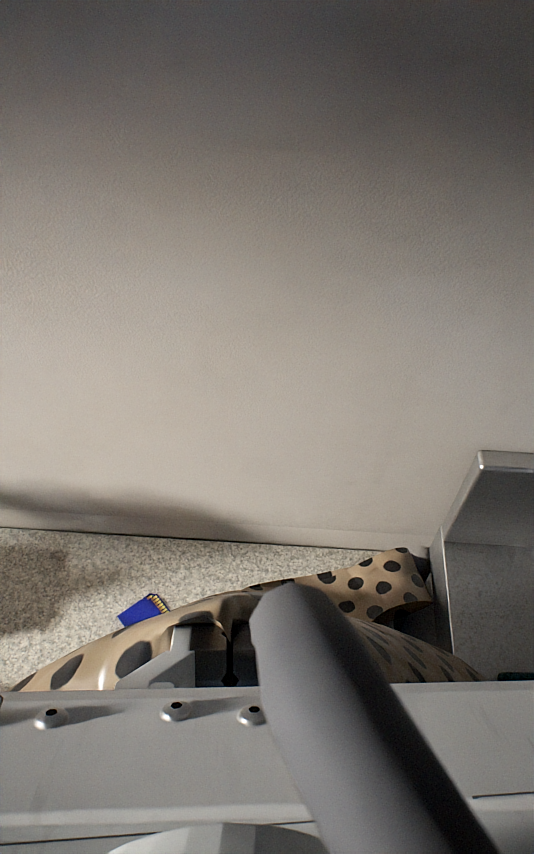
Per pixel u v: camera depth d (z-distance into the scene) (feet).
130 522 1.851
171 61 0.904
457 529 1.713
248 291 1.206
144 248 1.141
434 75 0.906
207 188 1.049
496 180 1.022
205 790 0.414
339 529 1.841
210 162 1.015
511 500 1.601
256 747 0.451
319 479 1.658
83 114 0.964
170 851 0.315
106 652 0.693
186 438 1.548
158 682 0.566
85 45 0.892
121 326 1.283
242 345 1.311
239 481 1.677
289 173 1.025
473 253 1.126
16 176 1.045
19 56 0.906
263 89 0.928
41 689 0.734
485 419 1.458
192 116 0.961
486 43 0.873
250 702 0.496
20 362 1.370
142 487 1.713
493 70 0.898
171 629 0.670
